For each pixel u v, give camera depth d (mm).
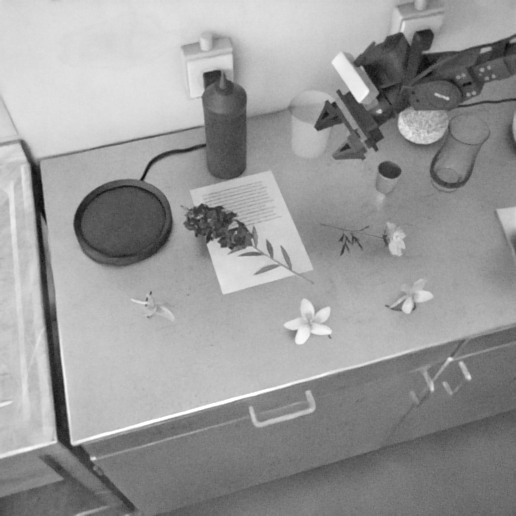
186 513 1618
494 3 1200
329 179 1164
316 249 1075
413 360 1013
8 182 1170
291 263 1059
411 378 1110
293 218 1114
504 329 1007
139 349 972
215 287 1034
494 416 1754
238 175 1167
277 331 987
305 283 1037
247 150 1208
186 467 1208
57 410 943
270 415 1058
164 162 1193
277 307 1011
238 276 1045
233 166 1136
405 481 1657
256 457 1305
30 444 889
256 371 949
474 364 1151
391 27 1158
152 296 1026
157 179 1169
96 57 1050
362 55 881
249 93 1222
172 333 987
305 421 1161
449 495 1636
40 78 1055
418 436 1632
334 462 1687
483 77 863
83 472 1145
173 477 1249
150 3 992
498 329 994
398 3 1133
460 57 875
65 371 952
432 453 1698
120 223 1092
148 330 990
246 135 1116
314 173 1173
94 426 904
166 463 1138
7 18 945
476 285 1031
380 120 971
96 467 1028
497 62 831
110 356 966
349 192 1146
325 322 995
